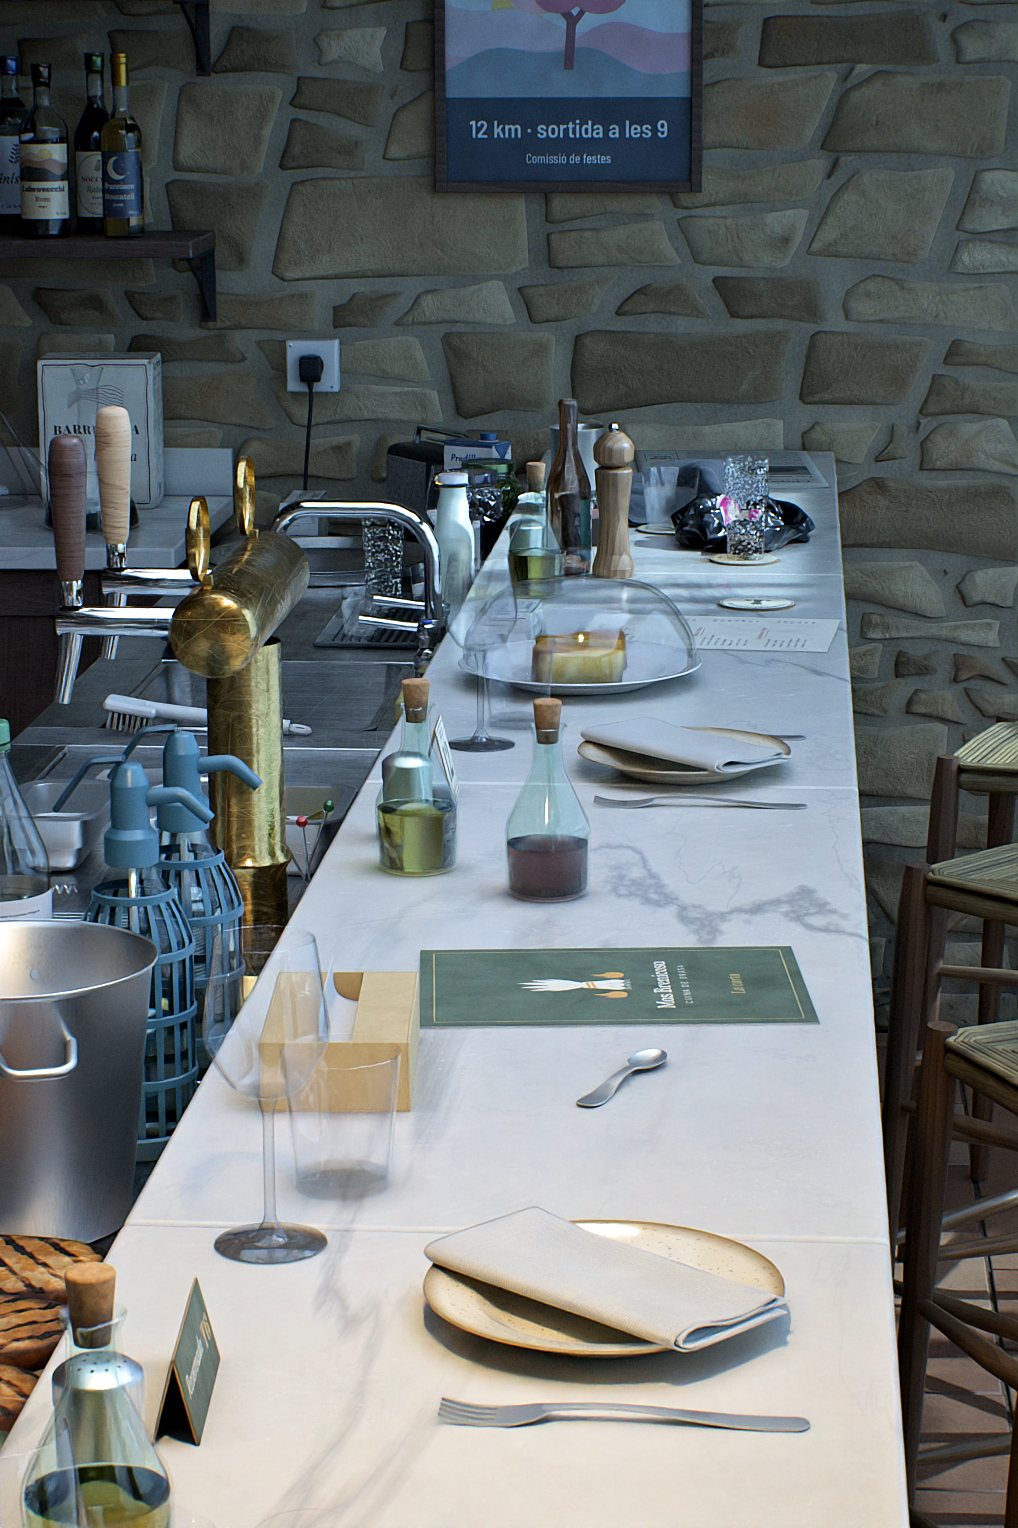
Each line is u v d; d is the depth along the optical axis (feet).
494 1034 8.424
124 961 8.498
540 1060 8.218
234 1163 7.512
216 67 18.715
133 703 13.791
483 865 10.038
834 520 16.425
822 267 18.714
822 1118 7.788
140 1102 8.353
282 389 19.082
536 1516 5.775
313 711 15.329
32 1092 8.038
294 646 15.673
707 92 18.540
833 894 9.698
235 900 9.149
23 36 18.802
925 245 18.629
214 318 18.966
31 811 12.007
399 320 18.955
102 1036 8.092
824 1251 6.972
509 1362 6.420
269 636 9.791
